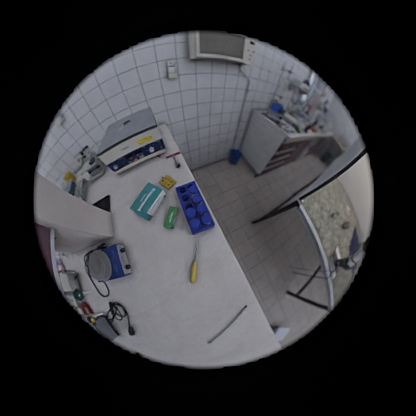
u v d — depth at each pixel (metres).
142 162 0.611
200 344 0.210
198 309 0.306
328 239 0.423
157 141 0.517
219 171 1.672
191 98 0.700
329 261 0.353
